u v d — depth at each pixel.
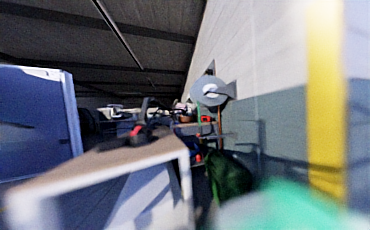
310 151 0.280
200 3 0.917
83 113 4.072
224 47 0.652
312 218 0.062
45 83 0.935
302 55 0.280
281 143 0.357
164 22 1.086
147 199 0.461
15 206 0.170
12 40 1.225
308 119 0.278
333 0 0.219
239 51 0.521
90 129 4.043
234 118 0.616
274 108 0.370
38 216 0.183
